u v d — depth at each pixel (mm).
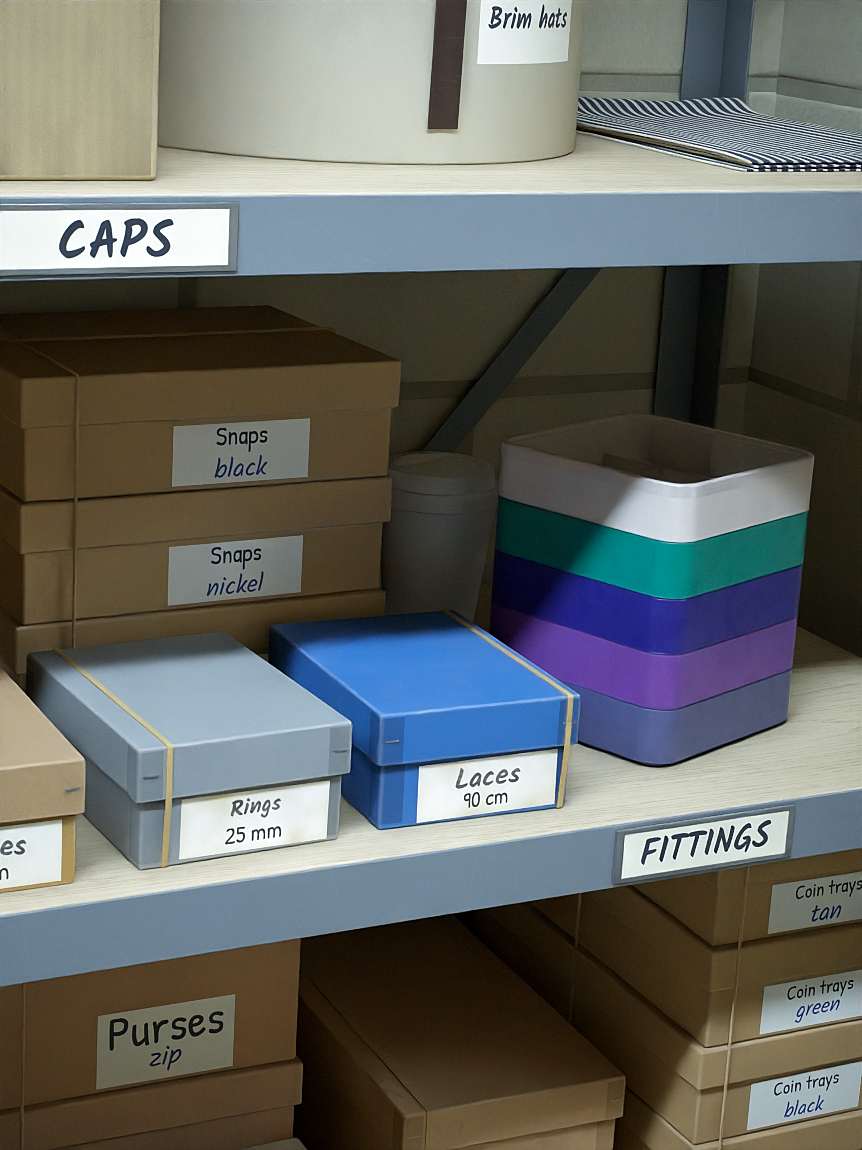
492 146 1324
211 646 1399
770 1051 1547
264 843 1284
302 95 1281
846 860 1532
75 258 1113
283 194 1156
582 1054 1573
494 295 1755
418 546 1605
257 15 1273
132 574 1424
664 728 1436
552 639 1475
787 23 1798
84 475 1391
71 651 1375
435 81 1290
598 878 1359
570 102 1384
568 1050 1577
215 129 1296
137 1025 1468
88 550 1406
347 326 1706
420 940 1728
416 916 1308
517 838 1327
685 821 1375
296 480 1459
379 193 1179
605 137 1499
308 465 1460
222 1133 1515
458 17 1284
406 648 1416
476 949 1719
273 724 1276
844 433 1774
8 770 1195
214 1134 1513
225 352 1460
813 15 1769
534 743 1347
